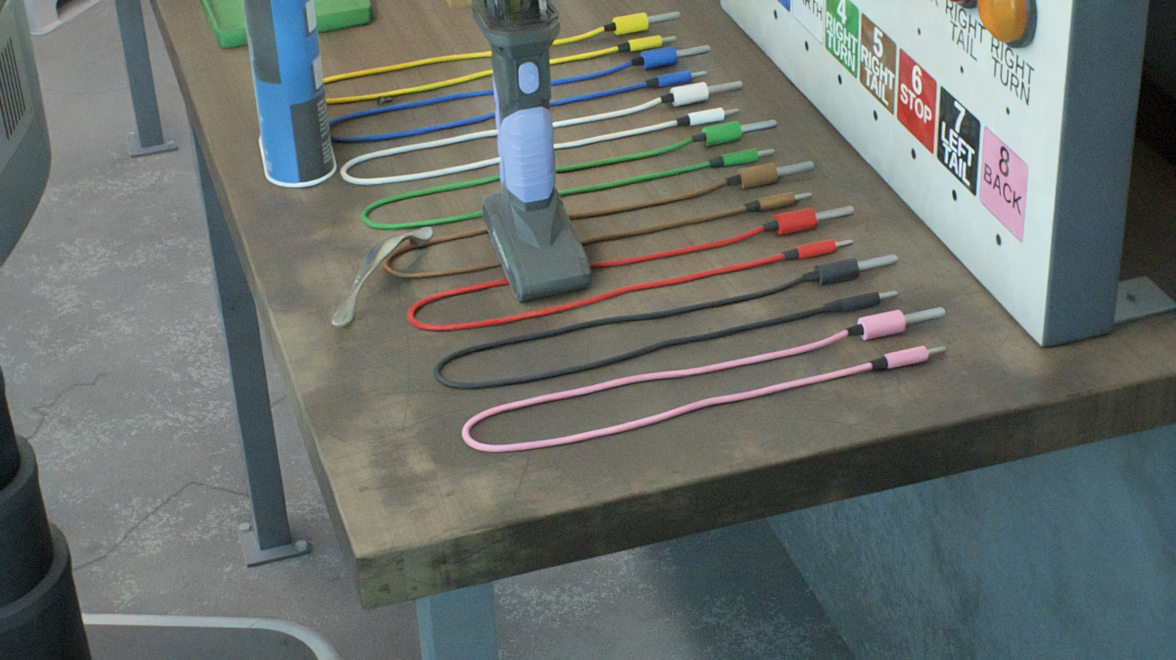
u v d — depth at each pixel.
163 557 2.599
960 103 1.320
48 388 2.935
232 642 2.088
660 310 1.340
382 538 1.154
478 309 1.352
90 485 2.735
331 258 1.416
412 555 1.152
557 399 1.259
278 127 1.478
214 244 2.355
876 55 1.435
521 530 1.165
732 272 1.375
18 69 1.623
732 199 1.458
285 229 1.453
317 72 1.470
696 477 1.187
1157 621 1.656
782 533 2.551
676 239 1.415
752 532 2.583
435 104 1.608
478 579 1.174
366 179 1.501
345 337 1.331
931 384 1.254
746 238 1.406
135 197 3.401
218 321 3.064
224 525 2.648
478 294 1.367
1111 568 1.715
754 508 1.208
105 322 3.077
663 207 1.453
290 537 2.594
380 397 1.271
